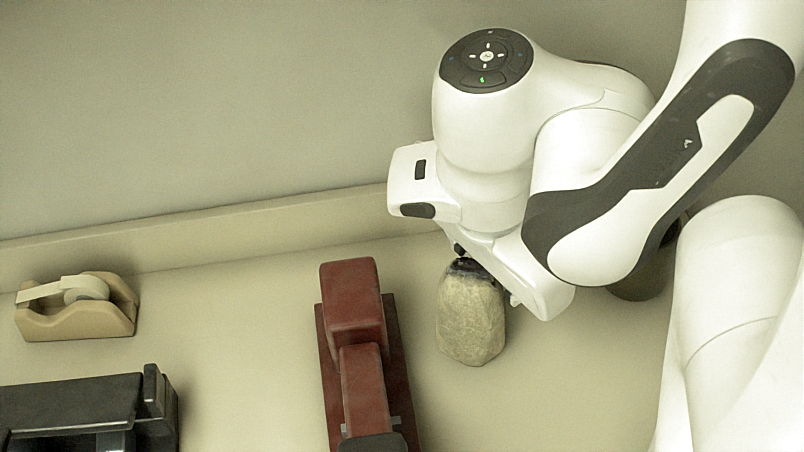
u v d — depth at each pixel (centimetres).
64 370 94.8
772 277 51.1
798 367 43.5
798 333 43.6
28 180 92.4
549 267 63.8
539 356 94.0
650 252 62.2
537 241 62.9
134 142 91.3
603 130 63.5
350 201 100.5
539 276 77.2
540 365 93.3
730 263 53.0
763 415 44.8
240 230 101.2
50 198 95.0
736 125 51.8
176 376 94.1
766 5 47.5
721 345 50.2
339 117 93.6
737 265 52.6
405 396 90.0
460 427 88.7
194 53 84.3
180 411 91.0
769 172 111.2
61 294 97.5
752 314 49.9
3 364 95.4
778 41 48.4
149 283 103.1
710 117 51.6
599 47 91.7
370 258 91.4
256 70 87.2
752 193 113.9
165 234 99.7
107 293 95.8
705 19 50.0
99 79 84.3
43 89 83.7
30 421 77.9
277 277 102.9
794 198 116.2
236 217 99.5
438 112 66.7
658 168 55.2
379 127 95.5
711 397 49.1
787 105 102.2
